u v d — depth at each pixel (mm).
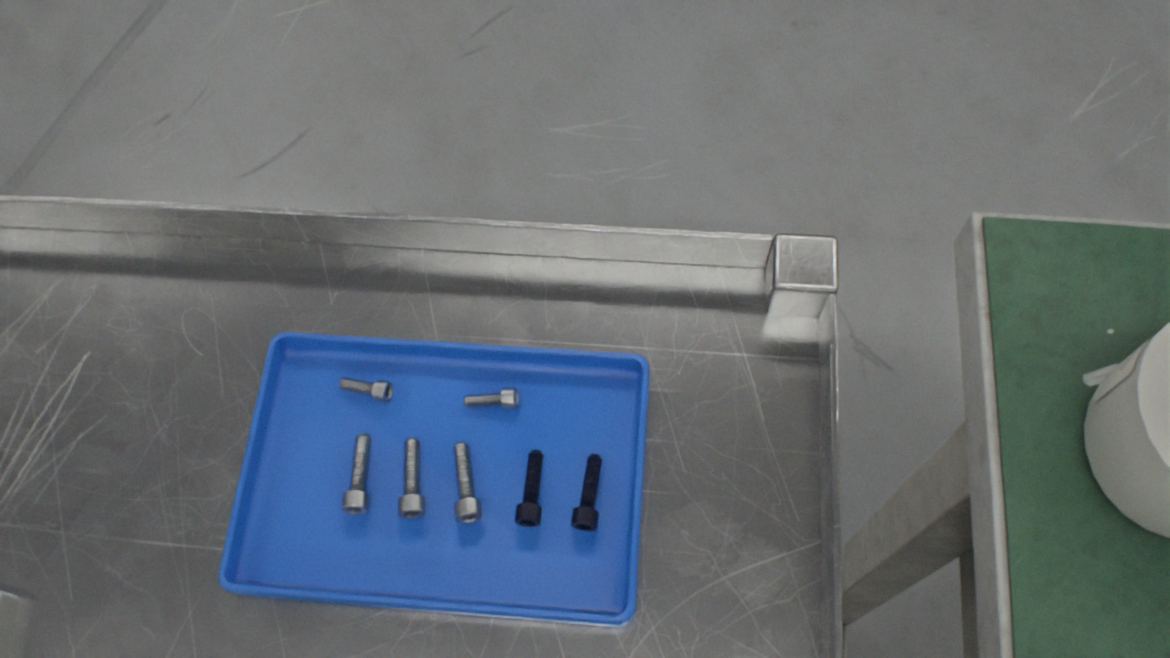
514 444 382
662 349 398
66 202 408
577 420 385
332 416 389
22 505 383
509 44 1455
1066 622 351
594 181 1358
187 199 1373
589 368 392
